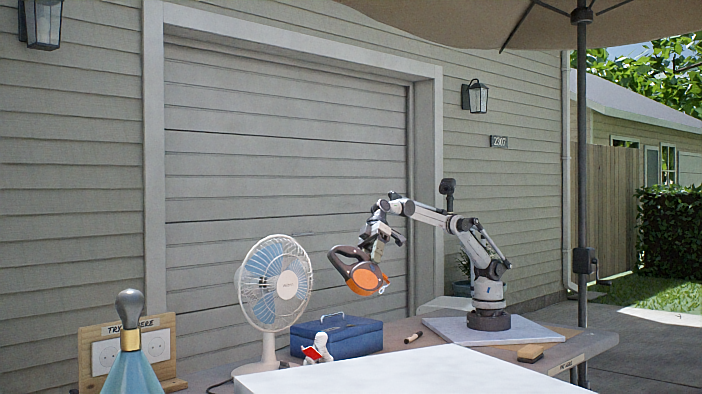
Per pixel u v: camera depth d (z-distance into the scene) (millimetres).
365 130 4914
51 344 2956
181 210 3718
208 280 3857
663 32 3505
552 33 3827
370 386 581
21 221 2858
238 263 4022
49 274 2946
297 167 4392
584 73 2955
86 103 3072
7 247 2815
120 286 3206
